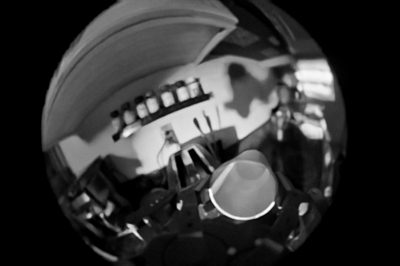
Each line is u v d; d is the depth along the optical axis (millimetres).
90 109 205
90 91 123
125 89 288
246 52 339
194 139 473
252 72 493
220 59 392
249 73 485
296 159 217
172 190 73
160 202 56
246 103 538
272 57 337
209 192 90
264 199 60
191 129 452
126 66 163
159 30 88
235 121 539
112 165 339
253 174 131
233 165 140
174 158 328
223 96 463
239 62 435
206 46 214
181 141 451
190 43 181
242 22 87
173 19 59
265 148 402
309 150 181
